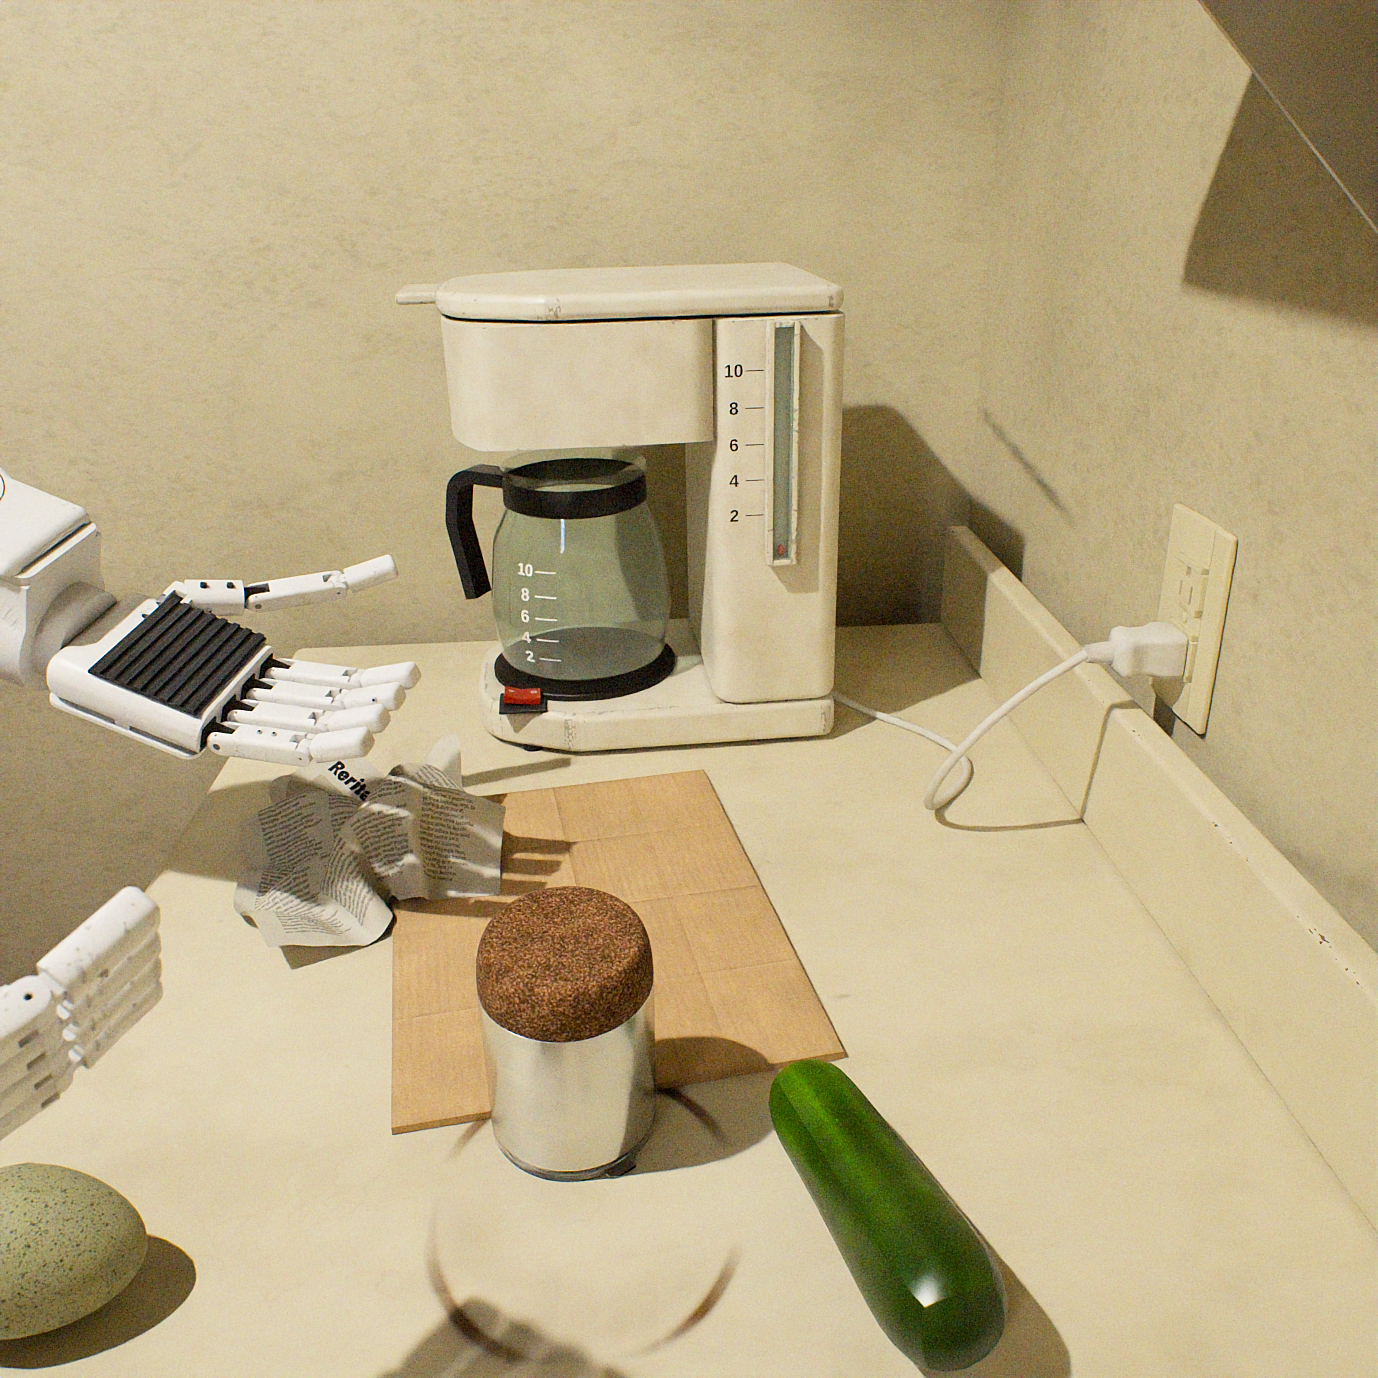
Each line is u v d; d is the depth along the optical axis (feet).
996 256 3.312
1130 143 2.430
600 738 2.827
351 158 3.185
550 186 3.240
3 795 3.869
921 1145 1.721
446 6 3.057
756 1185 1.661
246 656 2.097
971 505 3.651
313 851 2.417
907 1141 1.729
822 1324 1.462
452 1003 2.009
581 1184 1.669
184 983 2.098
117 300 3.293
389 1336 1.459
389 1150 1.734
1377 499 1.681
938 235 3.346
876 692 3.161
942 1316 1.289
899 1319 1.316
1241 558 2.060
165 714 1.966
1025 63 3.018
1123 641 2.223
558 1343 1.446
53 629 1.991
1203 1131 1.734
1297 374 1.866
